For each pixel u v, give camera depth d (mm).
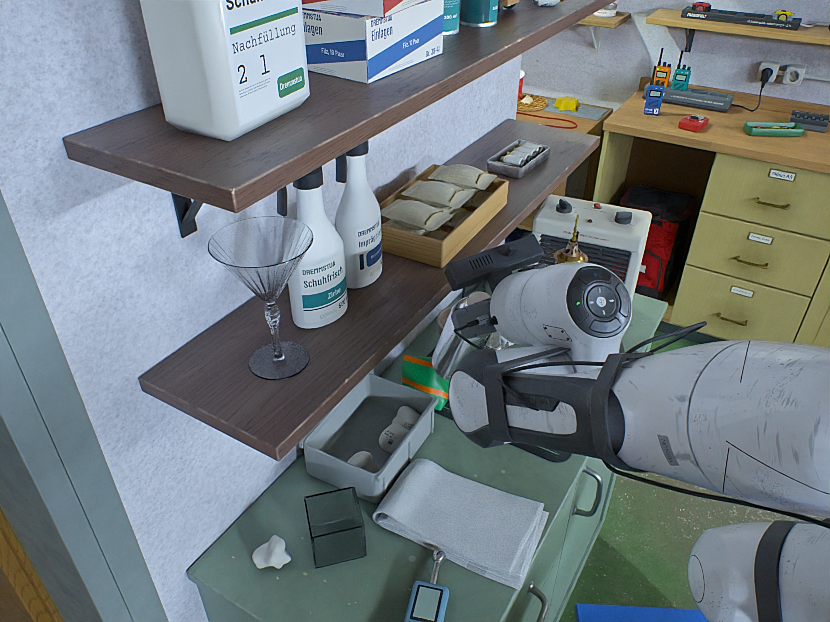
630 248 1362
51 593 966
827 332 2490
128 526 870
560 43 2932
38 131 613
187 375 810
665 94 2670
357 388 1245
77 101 637
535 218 1415
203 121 607
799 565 571
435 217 1023
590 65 2912
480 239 1081
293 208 968
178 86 599
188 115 612
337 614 952
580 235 1391
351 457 1138
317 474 1141
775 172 2310
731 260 2547
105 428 790
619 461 498
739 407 406
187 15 553
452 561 1021
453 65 828
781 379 392
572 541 1562
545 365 558
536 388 559
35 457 714
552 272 671
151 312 797
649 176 3008
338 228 912
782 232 2399
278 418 750
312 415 757
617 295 642
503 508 1074
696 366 458
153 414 851
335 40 762
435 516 1061
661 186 3002
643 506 2180
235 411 759
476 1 970
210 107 594
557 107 2943
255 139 628
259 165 579
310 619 946
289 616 949
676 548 2052
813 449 363
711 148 2368
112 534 850
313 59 794
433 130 1257
